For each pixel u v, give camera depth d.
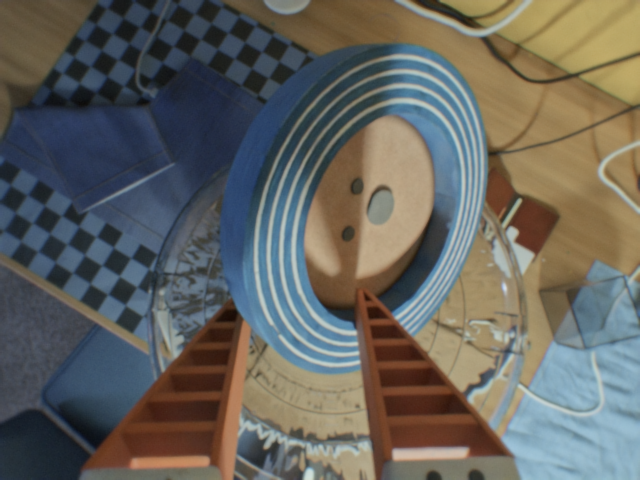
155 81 0.650
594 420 0.592
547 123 0.639
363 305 0.189
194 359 0.171
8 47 0.659
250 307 0.160
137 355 0.871
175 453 0.145
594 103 0.641
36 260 0.623
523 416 0.594
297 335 0.180
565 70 0.651
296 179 0.155
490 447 0.137
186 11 0.662
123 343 0.877
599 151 0.634
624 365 0.600
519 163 0.633
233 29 0.658
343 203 0.193
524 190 0.629
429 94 0.185
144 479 0.124
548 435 0.591
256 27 0.658
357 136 0.186
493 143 0.636
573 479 0.584
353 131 0.165
